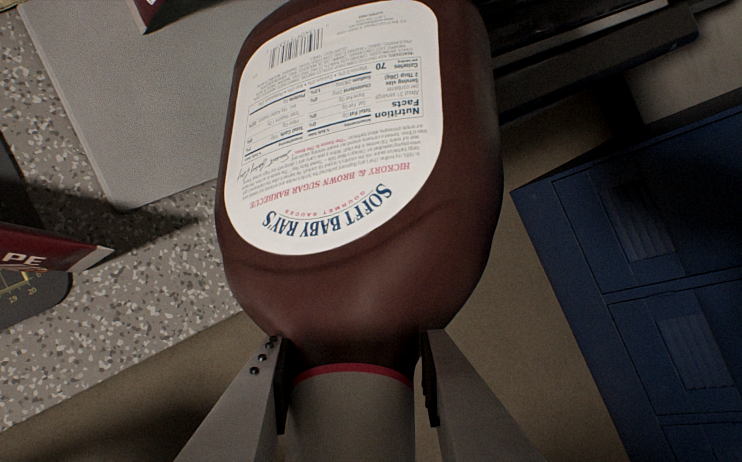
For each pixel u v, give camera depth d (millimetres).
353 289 260
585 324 1906
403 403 253
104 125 454
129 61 471
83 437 1279
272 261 279
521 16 776
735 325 1619
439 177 273
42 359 413
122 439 1311
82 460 1270
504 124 752
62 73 447
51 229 430
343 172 282
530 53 796
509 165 1952
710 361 1700
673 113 2055
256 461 198
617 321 1833
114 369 432
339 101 300
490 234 286
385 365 255
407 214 268
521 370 1830
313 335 261
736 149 1486
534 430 1812
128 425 1321
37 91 442
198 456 197
